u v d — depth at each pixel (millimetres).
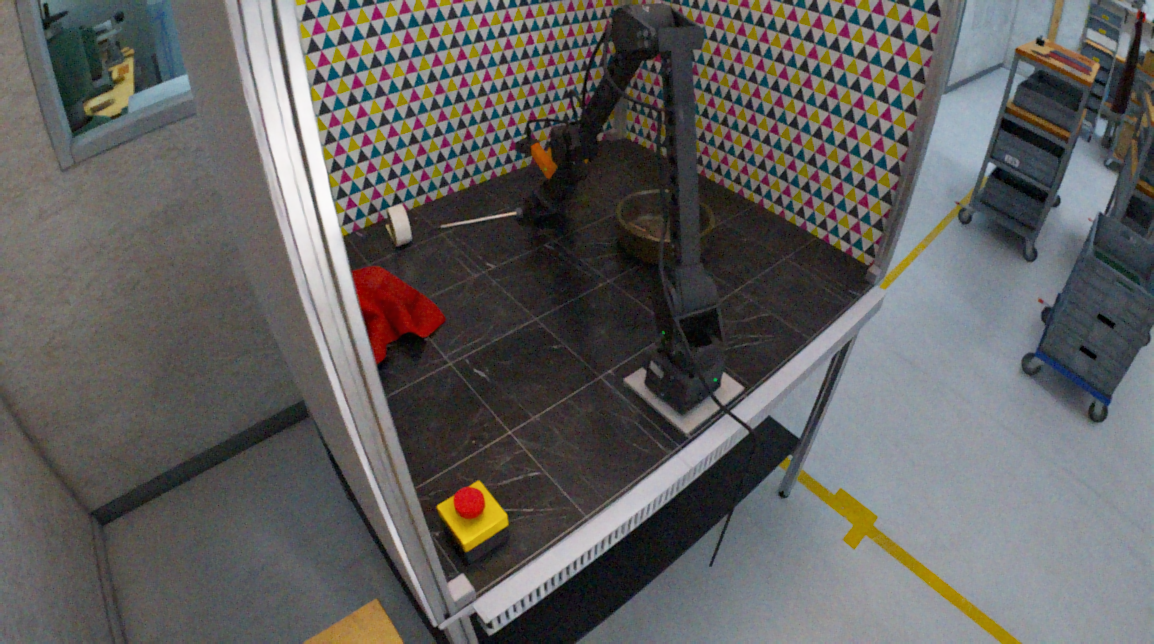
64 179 1068
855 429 1905
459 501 695
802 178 1292
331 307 354
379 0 1089
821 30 1095
